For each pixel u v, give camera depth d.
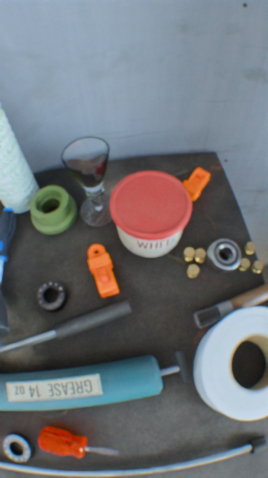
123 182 0.396
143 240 0.361
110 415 0.311
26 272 0.423
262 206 0.795
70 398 0.280
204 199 0.476
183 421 0.301
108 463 0.273
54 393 0.279
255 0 0.248
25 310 0.391
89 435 0.296
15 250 0.444
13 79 0.351
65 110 0.431
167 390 0.326
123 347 0.360
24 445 0.274
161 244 0.380
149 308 0.386
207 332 0.362
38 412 0.312
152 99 0.433
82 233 0.453
